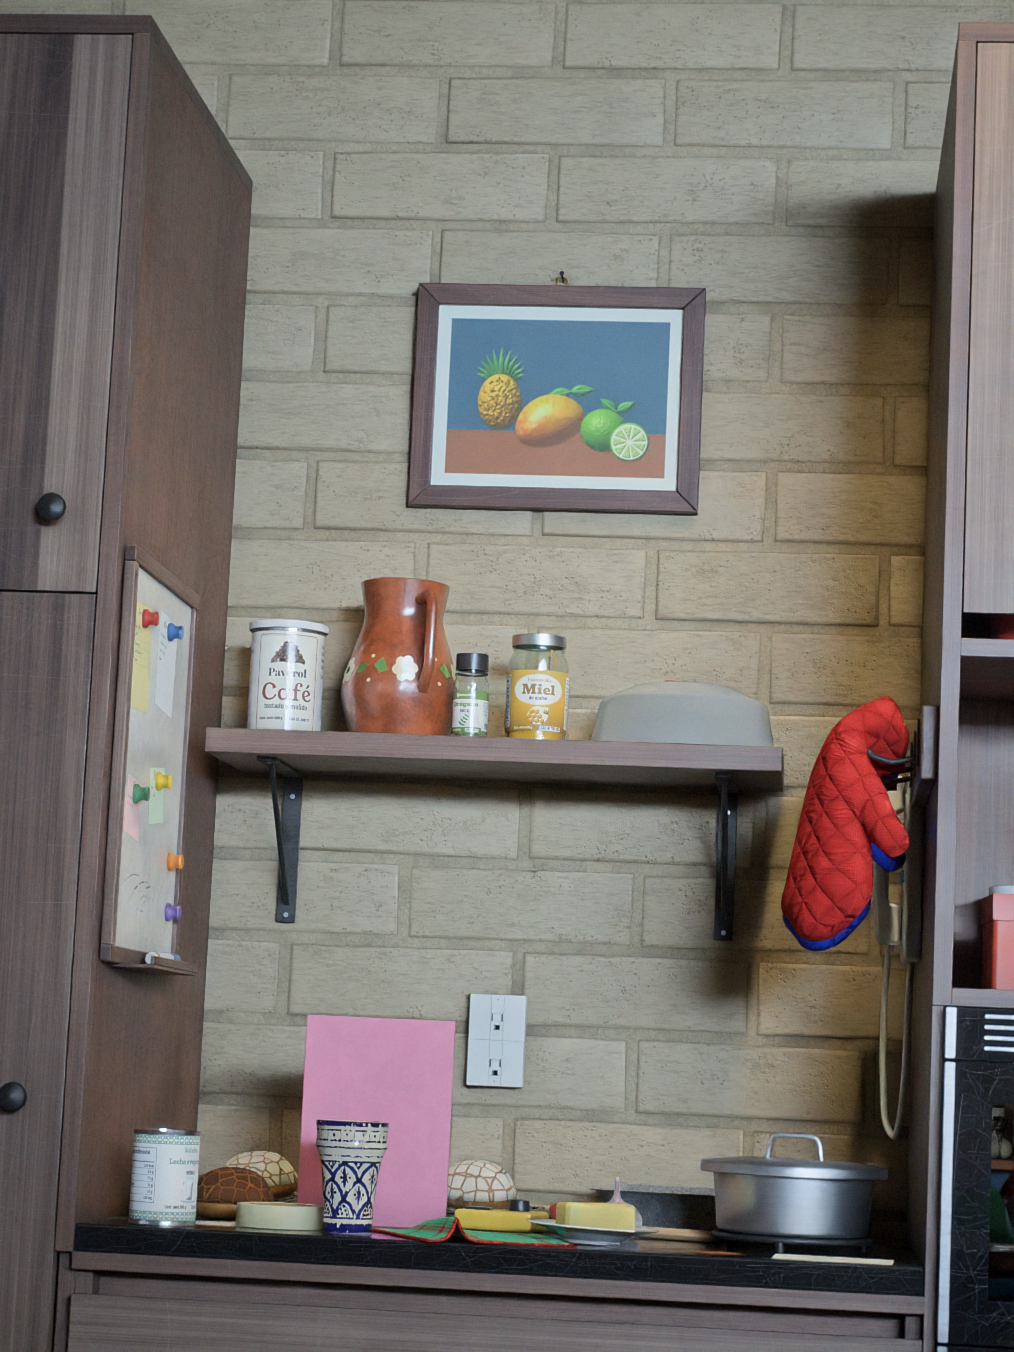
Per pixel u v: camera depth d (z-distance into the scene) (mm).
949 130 3455
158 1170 3232
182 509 3634
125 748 3310
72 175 3371
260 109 4023
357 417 3951
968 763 3538
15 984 3251
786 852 3816
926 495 3851
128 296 3344
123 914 3352
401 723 3695
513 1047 3791
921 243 3906
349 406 3954
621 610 3879
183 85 3565
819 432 3887
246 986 3863
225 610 3915
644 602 3881
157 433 3486
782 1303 3123
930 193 3915
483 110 3991
